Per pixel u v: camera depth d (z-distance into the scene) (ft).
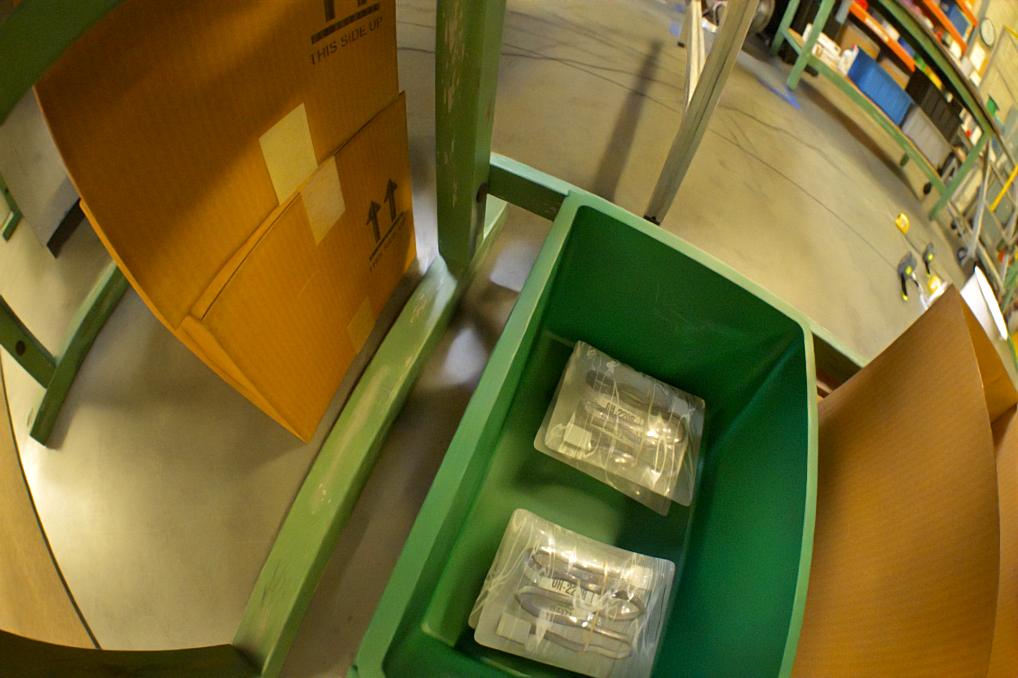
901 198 4.232
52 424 0.985
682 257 1.135
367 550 1.227
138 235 0.481
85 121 0.271
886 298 2.510
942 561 0.393
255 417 1.378
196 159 0.564
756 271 2.239
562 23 3.988
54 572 0.618
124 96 0.334
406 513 1.319
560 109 2.798
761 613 0.736
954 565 0.345
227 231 0.729
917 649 0.335
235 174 0.687
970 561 0.296
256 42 0.570
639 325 1.439
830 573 0.807
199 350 1.150
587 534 1.316
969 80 2.270
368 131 1.110
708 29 5.479
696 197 2.506
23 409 0.902
